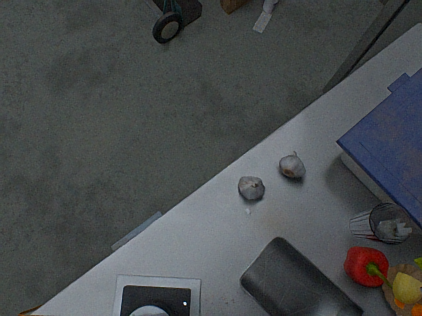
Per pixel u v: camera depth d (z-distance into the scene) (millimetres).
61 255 1549
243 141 1720
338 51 1882
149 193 1638
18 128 1734
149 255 696
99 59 1858
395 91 686
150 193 1638
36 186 1644
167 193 1638
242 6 1968
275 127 1744
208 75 1832
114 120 1750
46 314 662
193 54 1871
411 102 677
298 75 1835
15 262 1538
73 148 1703
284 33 1915
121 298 664
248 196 699
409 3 976
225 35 1909
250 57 1867
